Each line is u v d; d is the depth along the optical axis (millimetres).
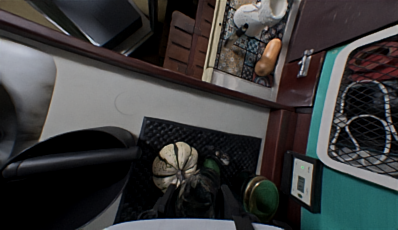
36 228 165
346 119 300
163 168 250
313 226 361
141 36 939
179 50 645
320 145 328
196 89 341
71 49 234
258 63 421
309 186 348
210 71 375
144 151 296
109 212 282
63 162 169
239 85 434
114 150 191
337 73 330
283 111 402
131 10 828
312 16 452
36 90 237
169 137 316
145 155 297
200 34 681
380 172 276
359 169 278
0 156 336
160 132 307
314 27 437
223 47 405
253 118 418
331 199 337
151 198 307
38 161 164
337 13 397
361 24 351
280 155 404
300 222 385
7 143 337
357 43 318
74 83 252
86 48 230
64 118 249
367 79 314
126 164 268
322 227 347
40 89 238
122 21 812
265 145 433
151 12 812
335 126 326
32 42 236
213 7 709
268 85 483
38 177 193
